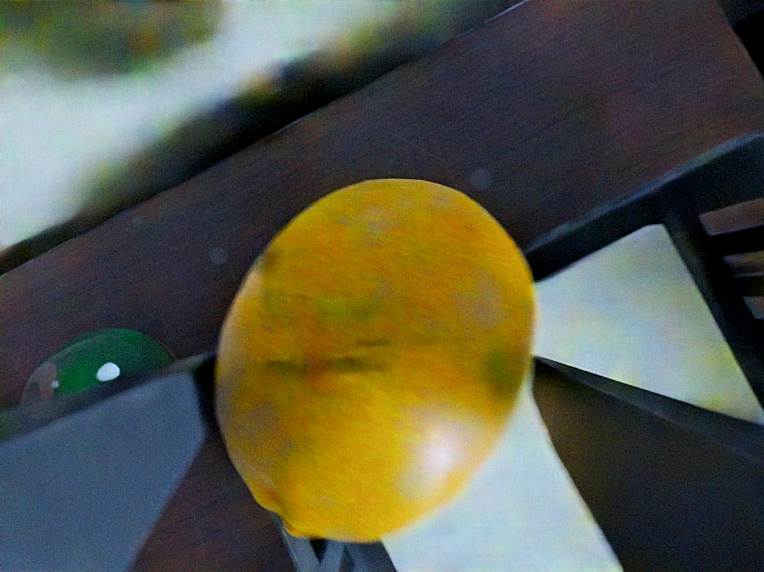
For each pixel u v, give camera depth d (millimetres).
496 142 228
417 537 211
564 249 220
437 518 211
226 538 229
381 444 67
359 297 69
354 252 75
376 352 66
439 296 72
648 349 207
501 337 76
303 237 81
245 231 234
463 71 230
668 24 225
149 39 160
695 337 206
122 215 238
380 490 69
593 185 224
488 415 74
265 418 70
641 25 225
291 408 68
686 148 222
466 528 210
